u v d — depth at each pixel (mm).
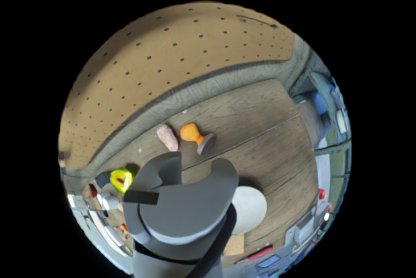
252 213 261
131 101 173
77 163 169
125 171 306
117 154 371
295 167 276
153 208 58
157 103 260
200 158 322
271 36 84
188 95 287
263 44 121
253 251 258
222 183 87
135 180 76
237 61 178
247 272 854
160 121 350
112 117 175
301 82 317
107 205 280
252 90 319
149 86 165
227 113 323
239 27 79
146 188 72
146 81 150
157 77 155
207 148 298
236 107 321
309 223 169
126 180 307
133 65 102
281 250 854
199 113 335
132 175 326
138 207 56
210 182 87
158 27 52
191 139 296
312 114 517
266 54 156
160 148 342
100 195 299
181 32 80
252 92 319
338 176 518
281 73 286
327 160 910
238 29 85
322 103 520
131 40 50
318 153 390
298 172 274
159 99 250
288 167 281
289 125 291
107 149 311
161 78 161
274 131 298
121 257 460
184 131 287
